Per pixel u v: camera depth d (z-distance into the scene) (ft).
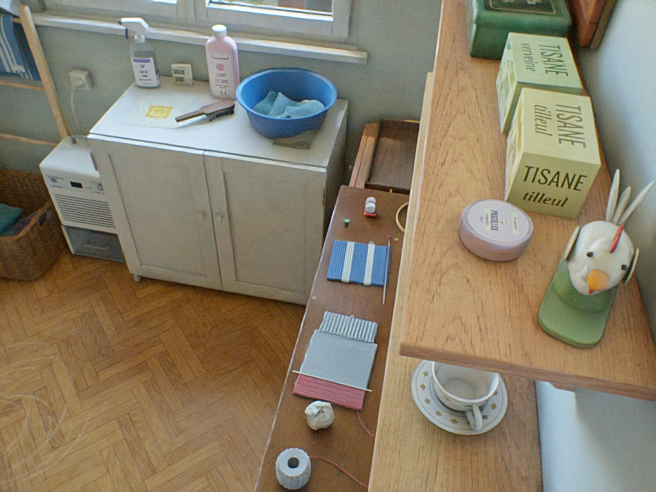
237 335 7.422
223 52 6.382
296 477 3.575
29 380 6.856
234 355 7.201
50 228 8.063
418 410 2.610
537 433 2.547
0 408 6.584
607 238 1.412
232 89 6.706
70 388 6.797
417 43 6.310
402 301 3.070
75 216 7.744
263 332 7.469
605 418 1.881
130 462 6.180
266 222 6.657
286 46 6.524
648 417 1.597
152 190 6.663
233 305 7.776
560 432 2.286
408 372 2.753
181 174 6.397
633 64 2.140
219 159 6.098
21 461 6.150
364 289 4.939
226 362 7.123
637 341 1.630
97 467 6.129
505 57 2.518
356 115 7.097
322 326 4.600
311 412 3.927
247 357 7.185
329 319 4.658
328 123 6.549
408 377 2.733
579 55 2.897
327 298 4.855
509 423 2.577
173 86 7.036
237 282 7.498
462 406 2.462
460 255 1.856
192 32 6.709
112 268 8.192
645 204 1.840
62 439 6.341
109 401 6.691
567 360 1.576
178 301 7.796
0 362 7.022
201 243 7.095
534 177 1.922
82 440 6.340
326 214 6.592
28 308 7.631
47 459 6.174
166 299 7.815
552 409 2.430
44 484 5.983
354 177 6.291
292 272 7.180
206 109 6.456
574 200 1.945
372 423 4.045
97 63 7.320
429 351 1.601
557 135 1.940
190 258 7.386
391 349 2.846
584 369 1.557
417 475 2.394
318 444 3.921
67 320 7.510
